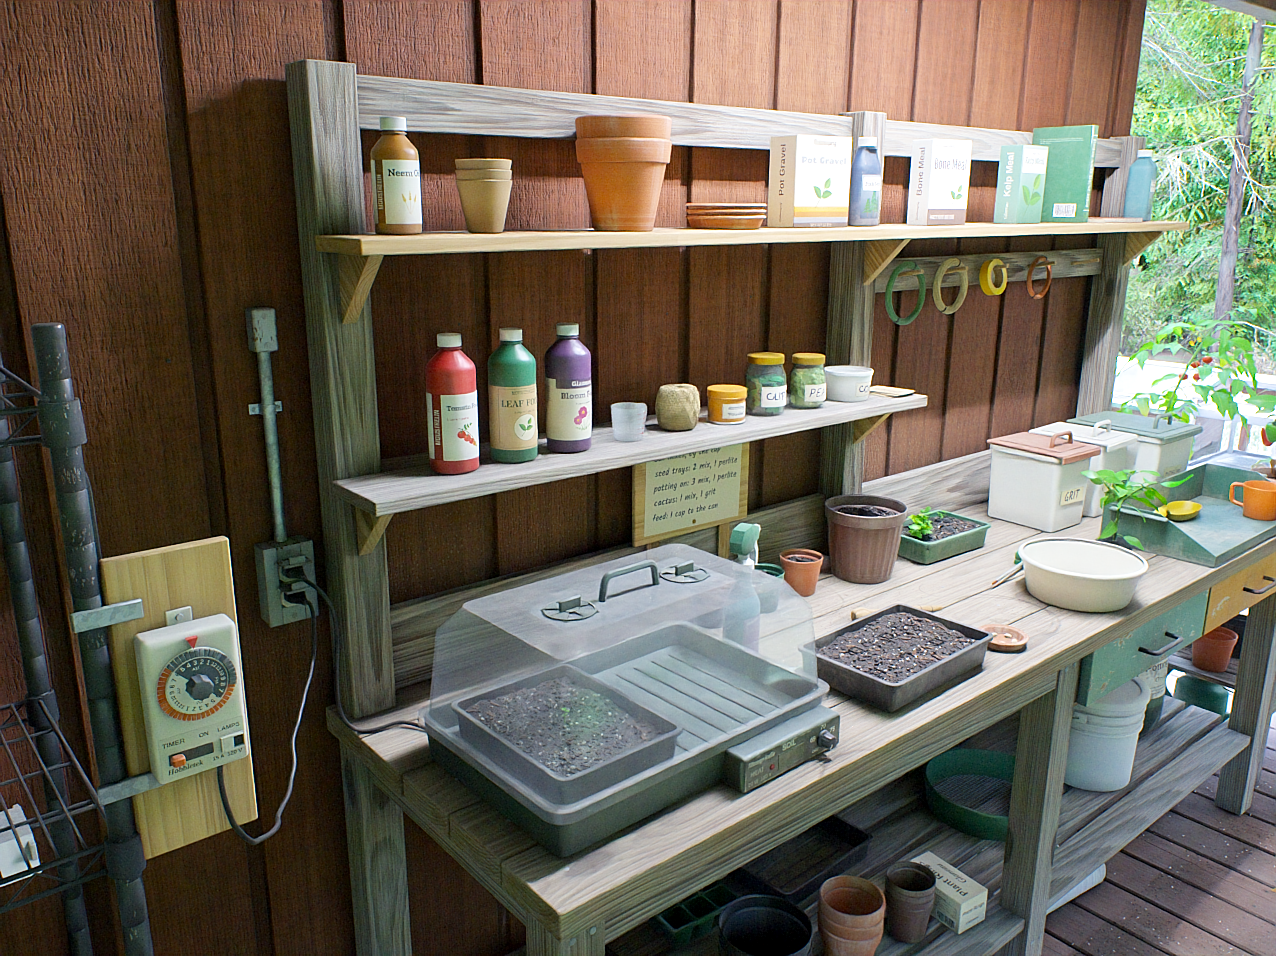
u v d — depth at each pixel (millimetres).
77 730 1403
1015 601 2038
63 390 894
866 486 2360
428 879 1833
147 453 1378
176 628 988
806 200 1848
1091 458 2547
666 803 1329
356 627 1531
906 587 2109
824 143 1844
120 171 1287
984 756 2551
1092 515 2576
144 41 1275
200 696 977
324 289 1393
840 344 2168
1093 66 2700
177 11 1291
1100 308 2881
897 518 2081
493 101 1531
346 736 1550
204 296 1386
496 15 1573
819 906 1882
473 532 1742
